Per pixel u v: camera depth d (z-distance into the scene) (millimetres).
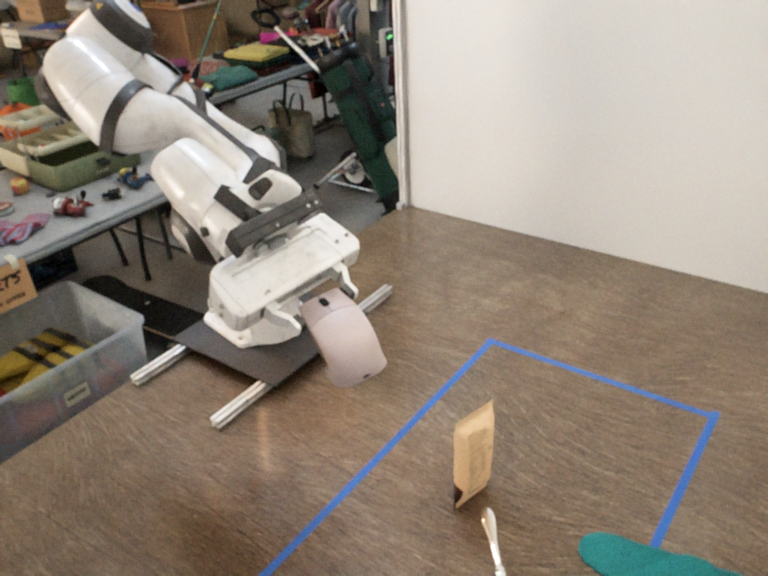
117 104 976
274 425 1246
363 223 3892
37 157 2602
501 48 1655
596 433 1191
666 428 1194
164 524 1065
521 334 1452
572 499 1070
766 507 1040
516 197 1813
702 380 1298
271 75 3872
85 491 1130
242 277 825
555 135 1673
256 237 793
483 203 1881
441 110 1828
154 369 1380
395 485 1111
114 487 1135
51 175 2491
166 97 1015
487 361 1378
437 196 1962
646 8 1432
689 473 1104
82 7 5551
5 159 2662
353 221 3921
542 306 1540
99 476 1158
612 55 1513
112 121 976
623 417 1222
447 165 1895
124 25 1074
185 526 1060
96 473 1164
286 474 1142
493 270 1687
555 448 1165
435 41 1749
